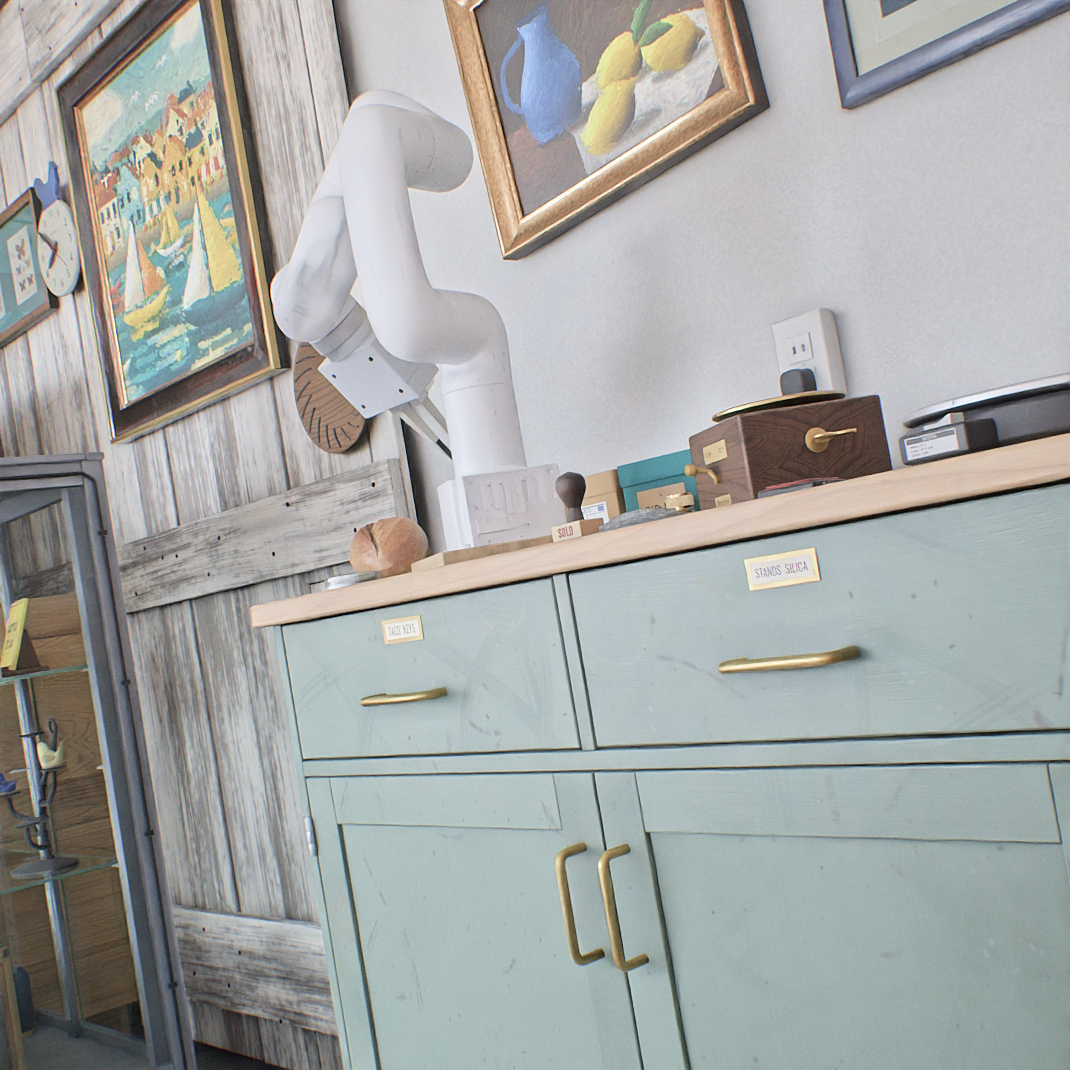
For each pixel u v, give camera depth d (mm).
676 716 1205
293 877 2529
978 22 1393
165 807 2904
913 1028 1059
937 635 1002
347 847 1637
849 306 1566
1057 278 1379
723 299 1702
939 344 1485
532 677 1345
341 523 2251
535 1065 1411
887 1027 1077
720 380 1718
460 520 1475
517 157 1932
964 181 1444
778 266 1634
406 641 1494
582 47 1816
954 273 1463
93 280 2830
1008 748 968
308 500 2318
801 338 1578
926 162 1475
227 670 2645
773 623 1114
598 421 1886
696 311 1736
